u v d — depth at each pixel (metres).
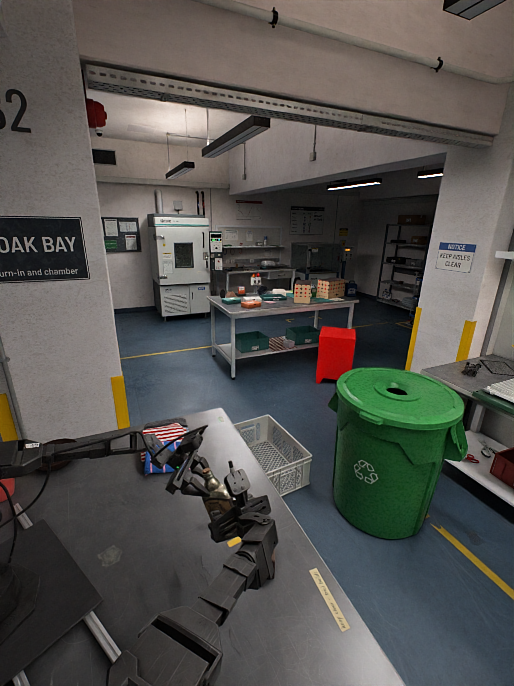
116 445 0.791
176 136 5.549
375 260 8.103
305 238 7.909
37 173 1.185
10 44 1.056
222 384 3.855
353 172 3.669
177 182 6.353
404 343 5.285
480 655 1.458
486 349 2.626
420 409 1.760
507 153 2.152
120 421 1.608
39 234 1.242
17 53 1.069
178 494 1.197
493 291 2.488
